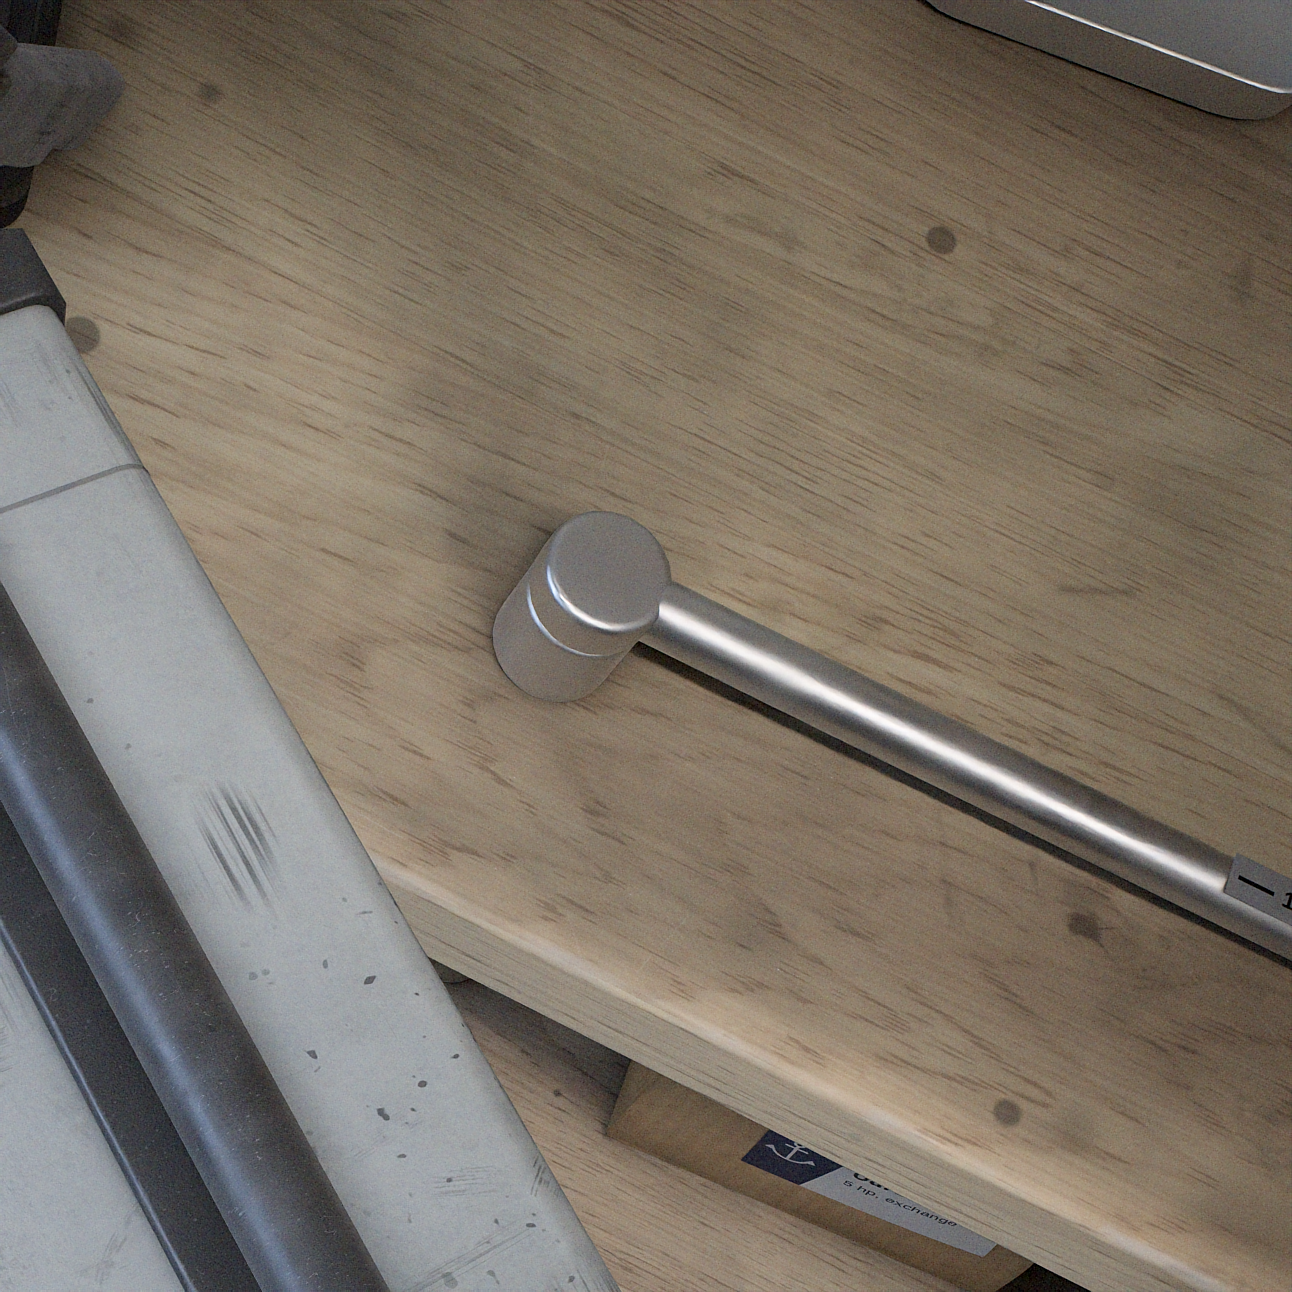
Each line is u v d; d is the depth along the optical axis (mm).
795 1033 831
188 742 482
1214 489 902
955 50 933
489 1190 455
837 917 843
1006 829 859
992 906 851
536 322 882
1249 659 888
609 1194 1513
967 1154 829
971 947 847
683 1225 1514
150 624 490
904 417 893
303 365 866
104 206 871
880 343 899
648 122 908
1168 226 926
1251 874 827
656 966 830
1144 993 851
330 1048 462
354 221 882
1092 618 883
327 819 479
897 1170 848
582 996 839
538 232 891
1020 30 926
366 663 843
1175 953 856
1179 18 944
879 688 818
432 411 869
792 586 871
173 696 485
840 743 859
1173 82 926
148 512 499
